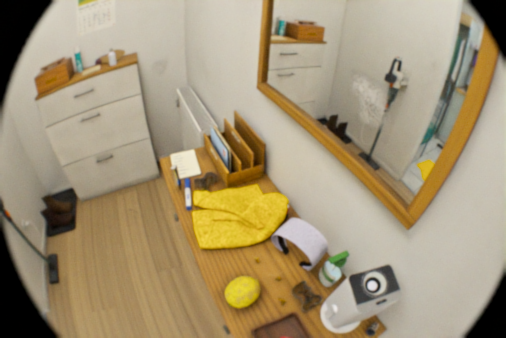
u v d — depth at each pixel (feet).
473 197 0.840
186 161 3.040
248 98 2.908
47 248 4.118
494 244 0.705
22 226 3.210
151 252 4.777
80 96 3.899
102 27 3.814
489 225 0.744
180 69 5.615
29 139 4.081
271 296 1.872
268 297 1.864
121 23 4.031
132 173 5.844
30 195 4.070
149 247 4.863
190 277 4.471
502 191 0.660
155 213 5.592
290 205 2.660
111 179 5.579
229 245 2.173
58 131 3.978
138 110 4.922
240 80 2.966
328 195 2.031
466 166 0.860
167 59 5.261
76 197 5.532
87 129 4.436
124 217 5.369
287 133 2.352
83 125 4.320
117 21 3.941
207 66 4.036
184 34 5.048
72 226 4.812
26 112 3.656
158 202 5.859
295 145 2.286
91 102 4.142
